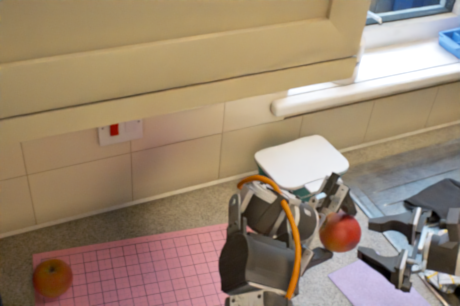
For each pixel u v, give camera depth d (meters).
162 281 1.082
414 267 0.851
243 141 1.268
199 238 1.173
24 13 0.576
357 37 0.782
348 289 1.104
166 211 1.228
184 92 0.713
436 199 1.314
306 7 0.723
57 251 1.117
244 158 1.303
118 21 0.625
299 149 1.249
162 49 0.661
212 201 1.263
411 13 1.485
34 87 0.621
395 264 0.847
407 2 3.343
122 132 1.098
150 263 1.113
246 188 0.774
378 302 1.086
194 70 0.699
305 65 0.775
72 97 0.649
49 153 1.067
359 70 1.359
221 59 0.706
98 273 1.084
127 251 1.131
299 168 1.200
